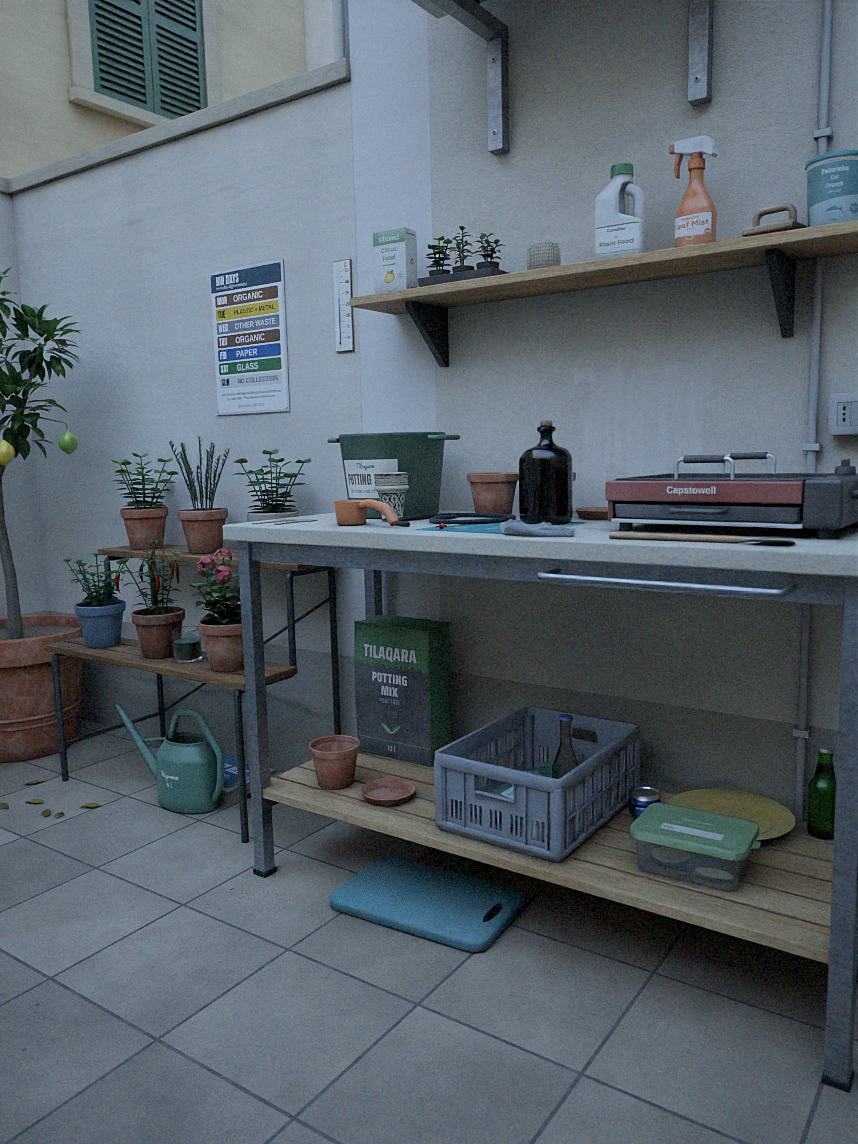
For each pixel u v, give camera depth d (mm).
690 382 1896
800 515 1431
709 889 1566
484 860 1729
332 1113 1351
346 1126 1325
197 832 2366
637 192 1802
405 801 1974
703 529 1628
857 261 1684
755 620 1879
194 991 1666
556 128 1999
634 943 1791
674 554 1390
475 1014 1579
